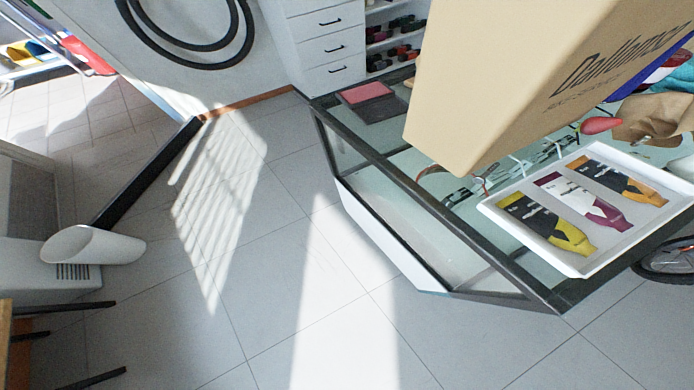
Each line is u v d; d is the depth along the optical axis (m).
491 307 1.016
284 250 1.233
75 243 1.135
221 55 1.594
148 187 1.549
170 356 0.999
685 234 1.131
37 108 2.222
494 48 0.204
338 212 1.340
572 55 0.175
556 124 0.365
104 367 0.993
